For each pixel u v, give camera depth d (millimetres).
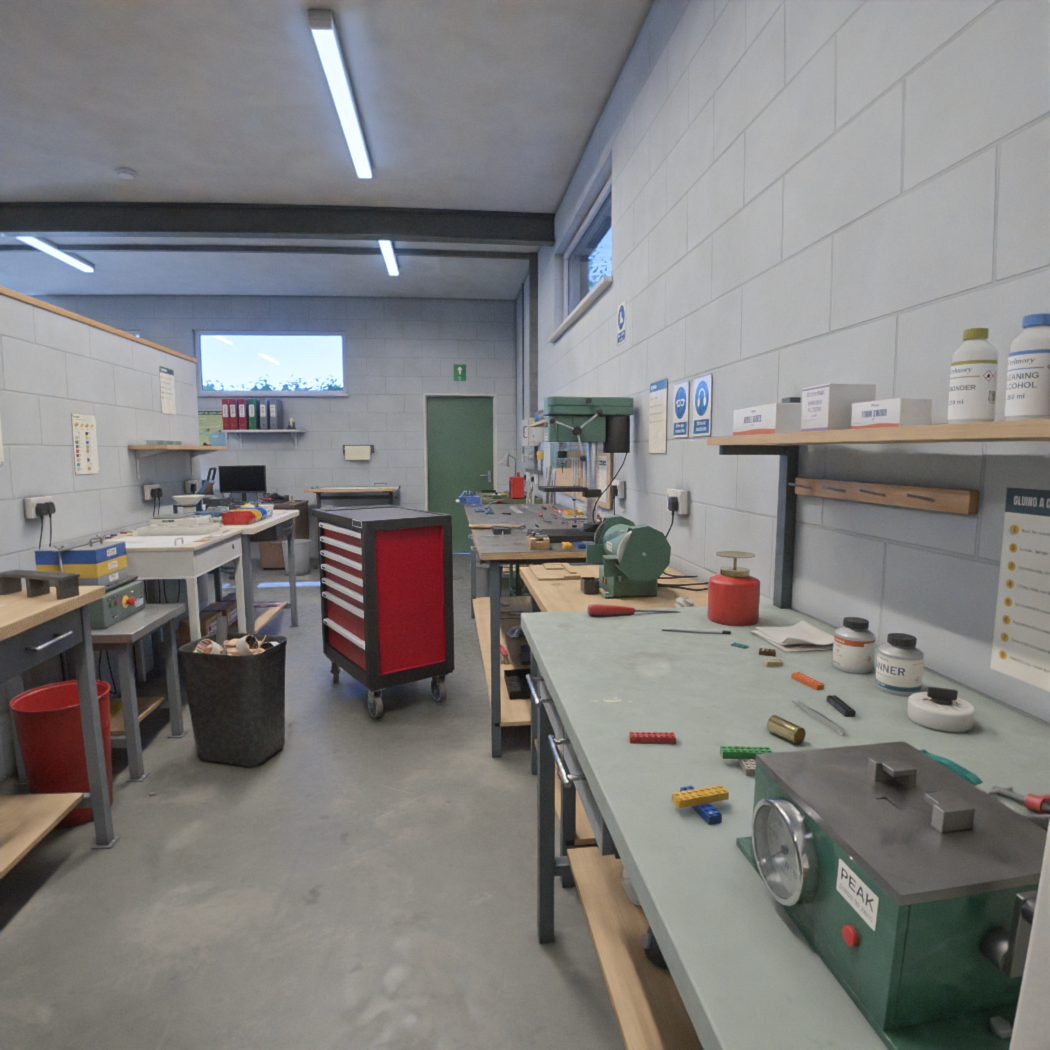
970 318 1014
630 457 3003
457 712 3132
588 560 2132
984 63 952
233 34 2668
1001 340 955
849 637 1116
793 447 1549
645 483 2781
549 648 1282
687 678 1106
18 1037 1291
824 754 582
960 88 1004
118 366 3367
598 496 2883
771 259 1655
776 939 499
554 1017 1396
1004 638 959
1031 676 911
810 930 491
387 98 3229
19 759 2360
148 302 7160
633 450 2952
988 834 448
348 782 2449
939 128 1056
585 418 2808
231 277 6539
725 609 1442
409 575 3078
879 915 409
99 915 1686
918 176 1114
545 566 2400
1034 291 892
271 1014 1391
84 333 3032
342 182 4265
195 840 2052
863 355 1294
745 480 1839
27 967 1488
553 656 1231
